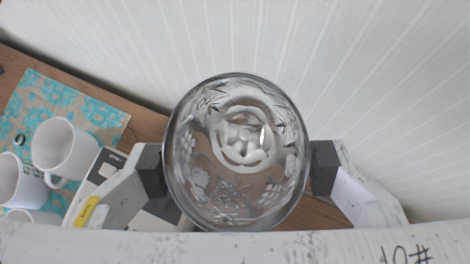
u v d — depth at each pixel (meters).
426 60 0.166
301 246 0.063
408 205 0.453
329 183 0.102
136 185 0.098
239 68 0.275
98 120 0.473
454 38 0.140
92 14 0.291
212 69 0.301
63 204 0.420
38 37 0.446
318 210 0.443
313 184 0.105
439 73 0.170
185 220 0.322
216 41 0.248
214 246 0.064
